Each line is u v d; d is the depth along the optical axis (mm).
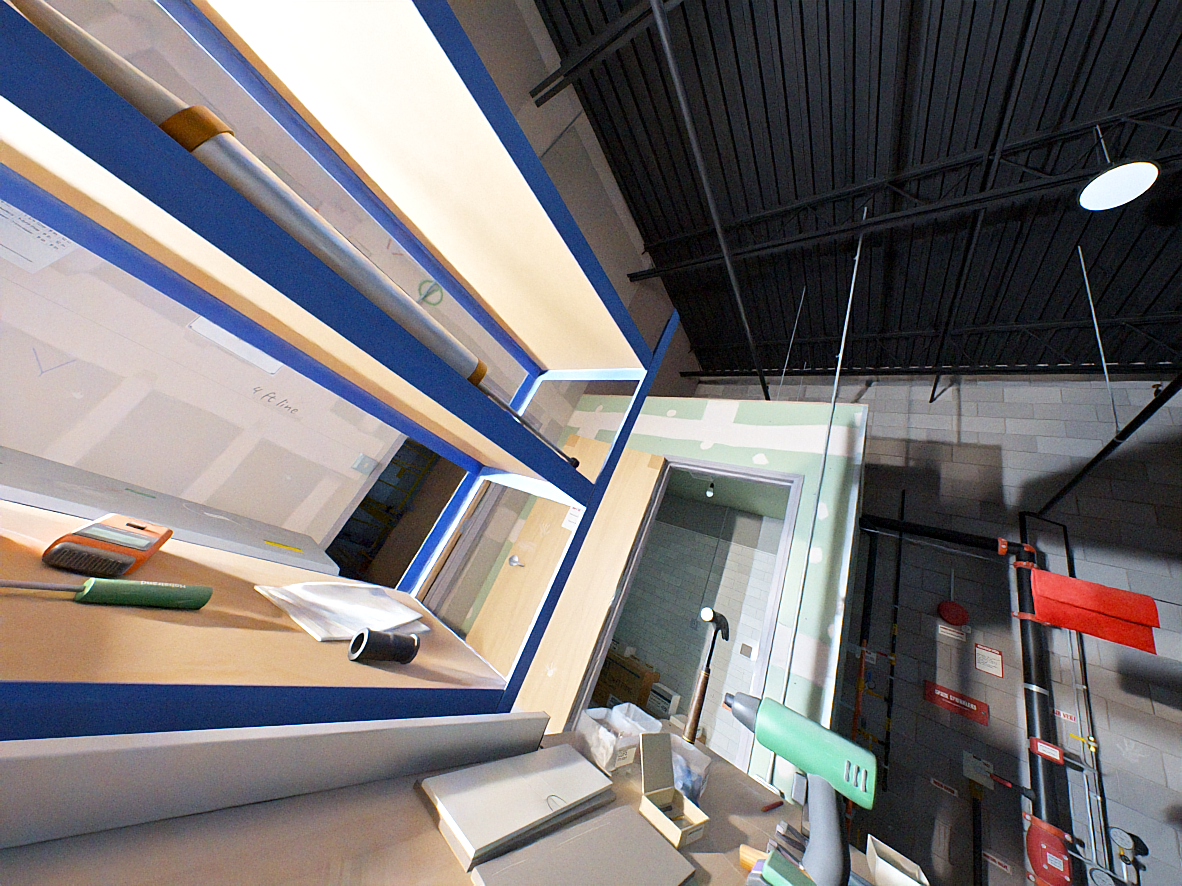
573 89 3313
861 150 2894
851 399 4606
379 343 396
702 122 3154
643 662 3936
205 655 347
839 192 3160
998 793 2509
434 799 369
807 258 3818
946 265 3324
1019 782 2492
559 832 408
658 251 4484
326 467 2058
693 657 3863
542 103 2965
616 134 3488
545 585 2460
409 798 372
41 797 218
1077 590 1490
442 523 936
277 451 1884
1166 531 2778
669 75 2967
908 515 3639
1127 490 2997
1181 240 2619
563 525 2657
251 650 387
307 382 1957
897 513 3694
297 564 1469
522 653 601
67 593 345
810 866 384
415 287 2360
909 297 3746
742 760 1607
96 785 234
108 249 504
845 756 408
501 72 2724
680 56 2839
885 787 2711
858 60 2491
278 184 348
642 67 2987
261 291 464
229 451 1743
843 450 2143
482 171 591
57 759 221
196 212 285
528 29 2880
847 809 2014
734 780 820
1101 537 2925
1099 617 1456
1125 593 1441
